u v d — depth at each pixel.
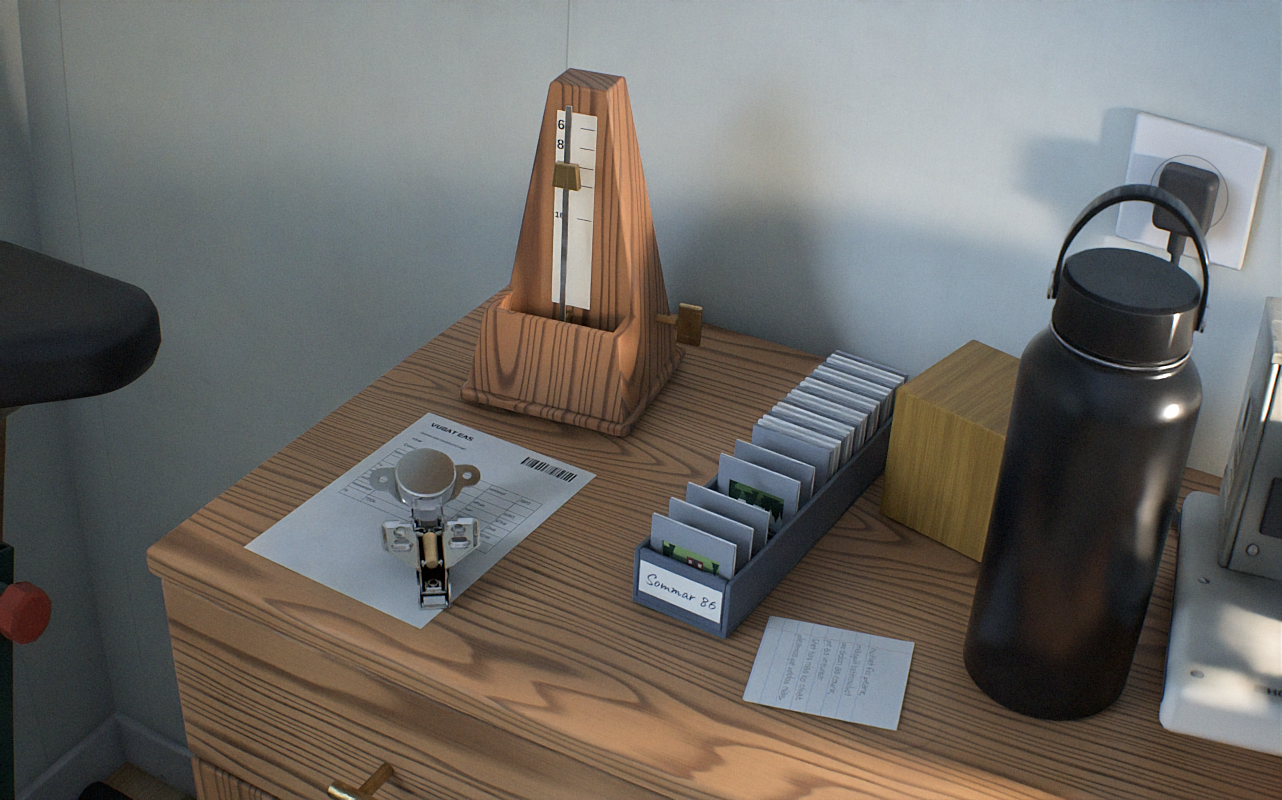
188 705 0.951
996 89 0.999
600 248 1.009
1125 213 0.984
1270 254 0.957
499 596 0.878
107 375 1.065
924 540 0.943
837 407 0.964
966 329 1.084
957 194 1.044
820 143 1.076
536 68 1.155
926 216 1.062
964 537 0.924
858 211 1.085
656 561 0.858
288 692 0.893
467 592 0.879
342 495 0.951
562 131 0.979
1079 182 1.000
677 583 0.857
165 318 1.467
